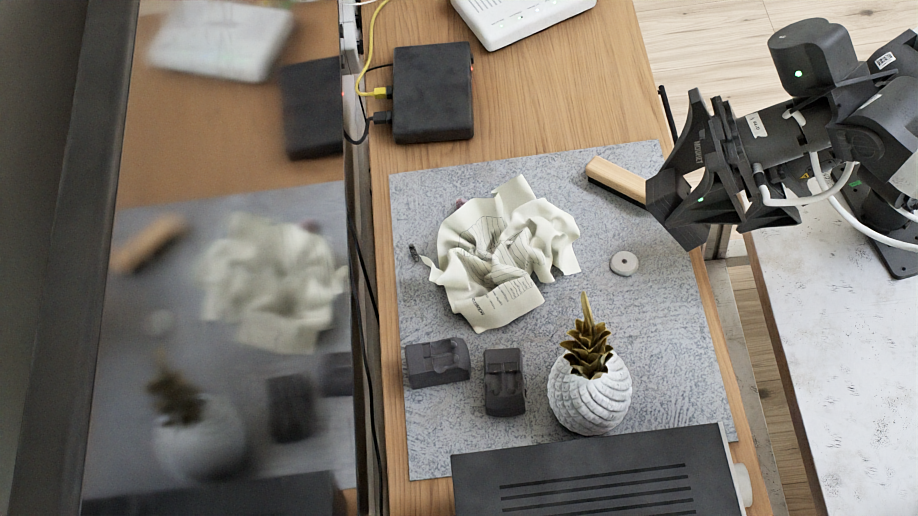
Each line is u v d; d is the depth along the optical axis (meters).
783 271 1.426
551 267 1.405
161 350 0.417
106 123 0.399
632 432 1.261
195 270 0.480
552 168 1.499
